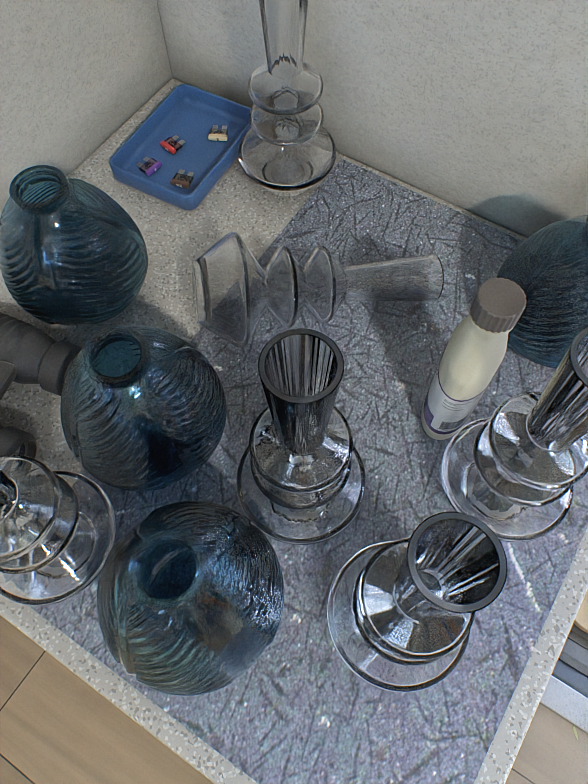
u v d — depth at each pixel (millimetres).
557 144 492
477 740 397
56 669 750
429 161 576
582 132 472
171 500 468
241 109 630
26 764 707
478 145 533
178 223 589
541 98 470
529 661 419
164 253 573
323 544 453
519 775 697
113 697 412
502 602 434
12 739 718
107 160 625
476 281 553
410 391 506
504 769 392
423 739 398
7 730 722
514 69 464
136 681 414
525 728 402
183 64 660
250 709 406
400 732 399
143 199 602
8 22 488
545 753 706
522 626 427
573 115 466
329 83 571
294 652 421
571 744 710
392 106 552
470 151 543
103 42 579
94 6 550
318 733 400
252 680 414
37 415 503
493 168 543
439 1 456
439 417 451
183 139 633
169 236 582
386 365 517
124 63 614
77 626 430
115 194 605
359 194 599
